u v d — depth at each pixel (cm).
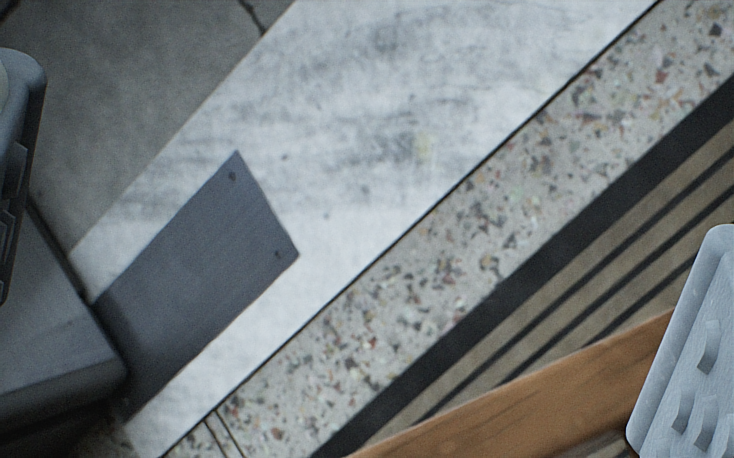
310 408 175.5
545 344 157.0
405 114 159.8
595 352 70.5
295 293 172.6
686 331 11.8
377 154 162.7
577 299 153.8
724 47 140.9
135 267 183.9
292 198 169.8
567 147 151.4
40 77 10.9
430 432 65.0
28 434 184.8
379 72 160.3
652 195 147.1
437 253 162.0
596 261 151.8
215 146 173.7
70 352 183.4
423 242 162.5
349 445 173.1
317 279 170.5
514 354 159.1
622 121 147.7
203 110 173.4
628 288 150.7
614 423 69.6
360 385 171.1
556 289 154.8
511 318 158.3
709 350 11.2
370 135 162.6
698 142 143.6
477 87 154.7
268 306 175.0
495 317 159.4
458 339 162.3
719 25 140.6
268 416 179.0
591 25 146.9
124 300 186.1
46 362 181.3
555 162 152.4
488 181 156.8
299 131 167.3
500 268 158.4
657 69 144.7
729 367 11.0
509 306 158.2
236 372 179.7
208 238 177.1
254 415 180.1
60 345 183.2
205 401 183.2
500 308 158.8
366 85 161.5
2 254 10.7
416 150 160.1
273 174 170.4
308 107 165.9
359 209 165.5
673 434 11.7
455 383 163.7
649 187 147.2
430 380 165.4
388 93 160.3
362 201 165.1
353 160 164.5
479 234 158.8
